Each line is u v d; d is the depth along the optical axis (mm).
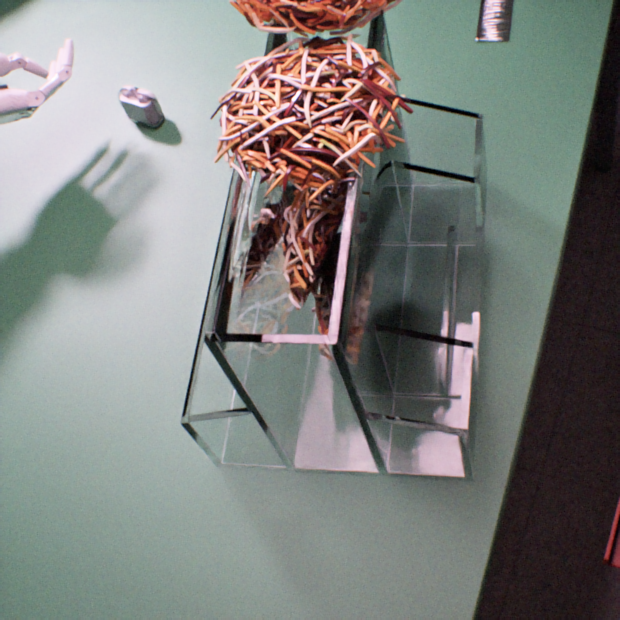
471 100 991
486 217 912
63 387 918
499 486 778
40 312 971
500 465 787
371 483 803
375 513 789
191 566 799
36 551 836
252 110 666
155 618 783
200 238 974
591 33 1004
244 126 685
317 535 790
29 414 911
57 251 1007
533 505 1576
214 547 804
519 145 948
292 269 746
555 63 993
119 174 1044
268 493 818
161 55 1128
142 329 932
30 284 992
